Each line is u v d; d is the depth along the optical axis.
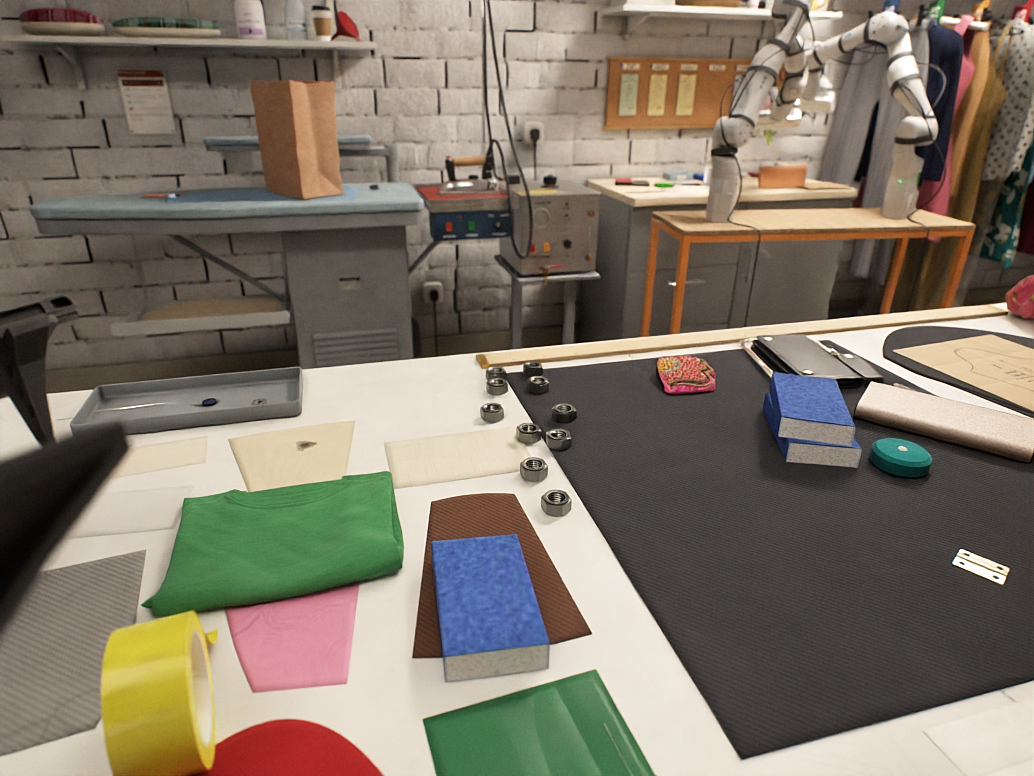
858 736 0.437
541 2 2.587
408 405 0.870
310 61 2.463
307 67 2.468
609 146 2.892
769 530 0.634
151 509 0.658
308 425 0.818
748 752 0.424
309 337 2.389
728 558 0.596
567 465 0.735
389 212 2.182
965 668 0.486
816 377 0.835
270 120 2.153
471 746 0.428
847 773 0.414
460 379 0.946
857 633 0.517
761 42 2.882
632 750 0.427
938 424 0.788
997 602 0.548
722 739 0.434
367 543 0.572
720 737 0.436
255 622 0.523
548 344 3.200
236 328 2.794
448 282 2.954
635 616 0.533
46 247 2.487
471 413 0.851
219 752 0.423
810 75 2.665
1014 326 1.167
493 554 0.560
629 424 0.825
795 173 2.707
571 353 1.019
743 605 0.543
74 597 0.546
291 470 0.724
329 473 0.720
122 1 2.247
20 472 0.165
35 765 0.415
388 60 2.529
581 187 2.556
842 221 2.269
